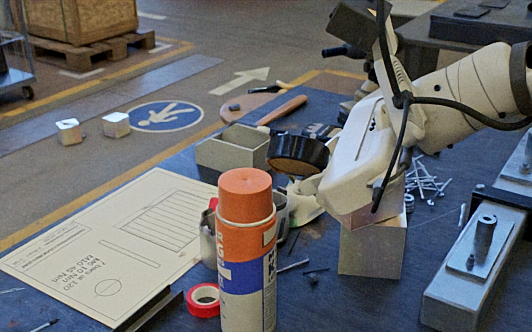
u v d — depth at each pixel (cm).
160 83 411.9
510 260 98.9
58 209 264.6
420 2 361.6
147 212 115.5
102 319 88.6
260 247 76.8
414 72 349.6
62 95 392.3
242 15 588.5
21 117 359.4
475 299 83.3
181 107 371.9
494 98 52.7
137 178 127.7
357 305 91.3
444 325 85.0
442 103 52.3
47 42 454.2
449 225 110.9
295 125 152.7
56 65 447.5
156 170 130.9
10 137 333.4
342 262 97.1
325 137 136.0
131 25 473.3
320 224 111.5
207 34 525.9
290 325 87.5
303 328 86.9
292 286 95.4
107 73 432.2
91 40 443.2
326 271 98.8
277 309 90.6
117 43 456.4
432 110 55.1
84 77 424.6
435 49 361.8
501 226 98.3
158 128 343.2
